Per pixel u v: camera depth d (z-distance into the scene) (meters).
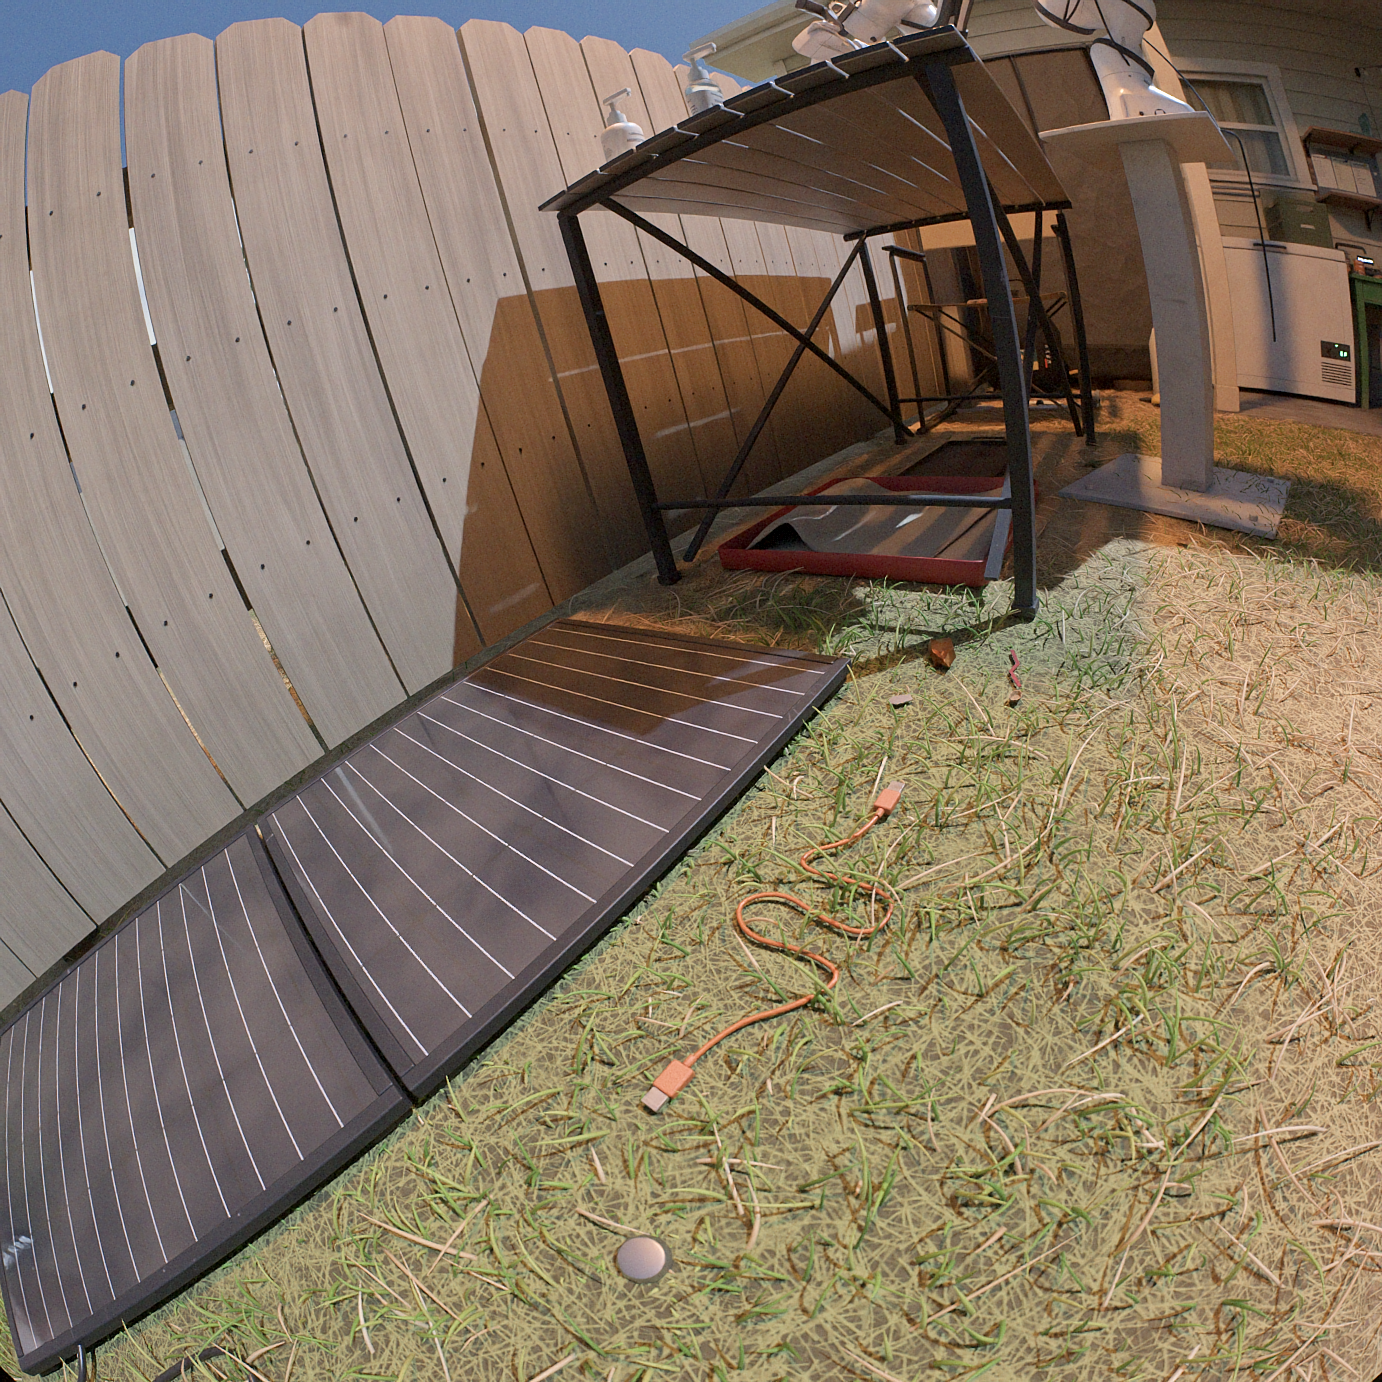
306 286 0.569
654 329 1.041
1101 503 0.933
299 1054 0.316
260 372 0.560
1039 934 0.304
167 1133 0.238
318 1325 0.148
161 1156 0.218
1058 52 1.291
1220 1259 0.100
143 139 0.298
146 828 0.529
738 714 0.585
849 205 1.049
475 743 0.661
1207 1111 0.175
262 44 0.339
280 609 0.652
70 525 0.414
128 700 0.505
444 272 0.713
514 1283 0.192
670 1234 0.213
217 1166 0.223
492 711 0.722
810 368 1.460
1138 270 1.772
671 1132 0.271
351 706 0.749
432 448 0.774
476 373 0.799
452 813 0.550
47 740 0.418
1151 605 0.603
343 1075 0.300
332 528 0.693
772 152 0.668
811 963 0.356
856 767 0.510
